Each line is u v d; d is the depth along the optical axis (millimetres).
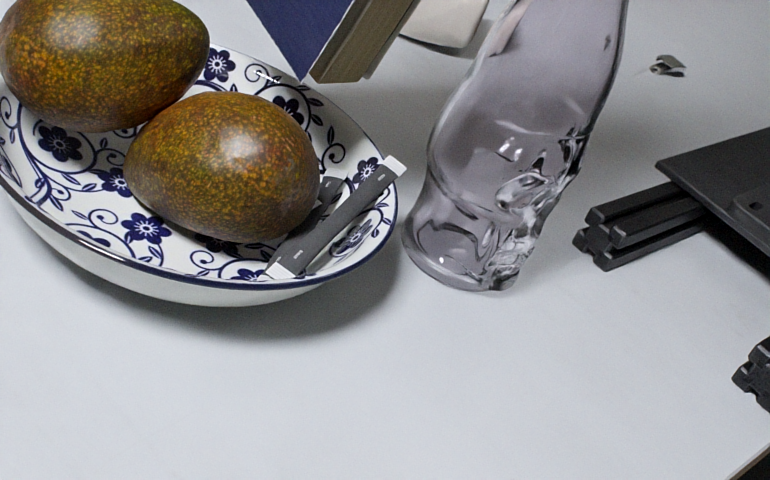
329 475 442
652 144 831
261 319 503
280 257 495
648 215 665
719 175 739
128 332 465
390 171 549
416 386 506
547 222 675
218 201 474
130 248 492
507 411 516
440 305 564
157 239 505
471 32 800
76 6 466
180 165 475
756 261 738
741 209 686
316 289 536
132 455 414
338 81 507
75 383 431
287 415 460
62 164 520
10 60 468
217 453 430
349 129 580
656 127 861
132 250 491
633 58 967
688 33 1084
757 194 712
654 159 810
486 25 900
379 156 565
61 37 462
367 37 491
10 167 485
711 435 561
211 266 503
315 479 438
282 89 595
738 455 555
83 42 463
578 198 715
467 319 563
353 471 449
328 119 586
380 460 459
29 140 515
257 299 464
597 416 538
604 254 647
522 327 575
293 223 500
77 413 420
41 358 435
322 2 476
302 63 488
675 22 1097
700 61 1029
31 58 464
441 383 514
